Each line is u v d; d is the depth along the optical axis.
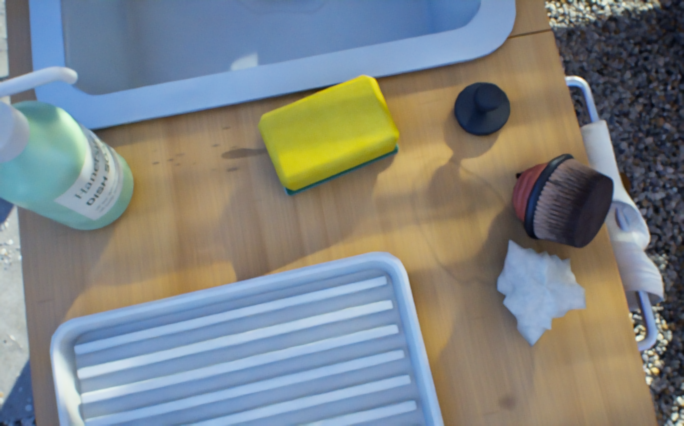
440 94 0.468
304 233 0.450
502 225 0.448
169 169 0.462
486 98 0.433
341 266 0.426
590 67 1.235
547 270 0.398
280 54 0.606
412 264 0.444
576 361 0.428
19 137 0.332
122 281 0.447
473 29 0.469
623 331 0.431
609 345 0.429
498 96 0.433
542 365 0.428
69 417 0.414
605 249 0.442
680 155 1.195
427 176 0.456
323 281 0.439
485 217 0.449
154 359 0.424
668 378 1.132
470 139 0.461
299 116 0.432
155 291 0.445
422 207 0.452
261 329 0.427
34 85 0.300
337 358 0.429
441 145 0.460
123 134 0.468
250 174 0.460
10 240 1.195
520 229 0.447
